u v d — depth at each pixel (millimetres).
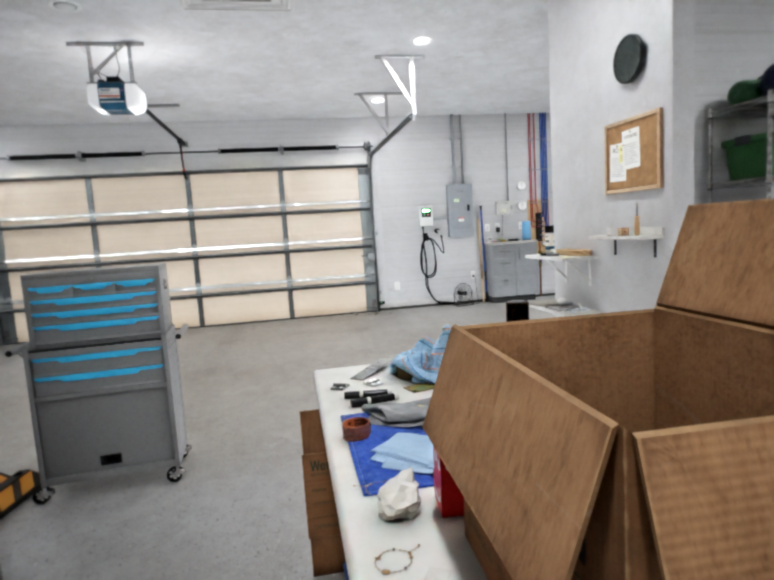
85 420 2571
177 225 7240
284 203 7460
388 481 879
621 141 3018
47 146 6903
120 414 2609
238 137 7323
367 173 7631
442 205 7948
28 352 2497
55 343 2556
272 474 2710
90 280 2568
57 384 2527
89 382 2562
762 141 3093
